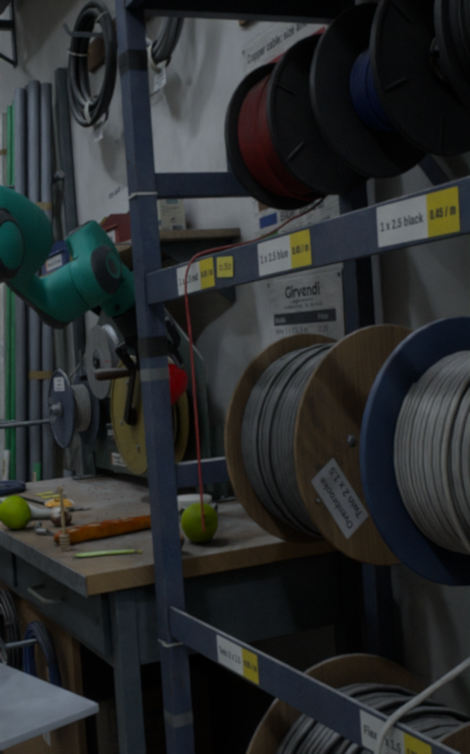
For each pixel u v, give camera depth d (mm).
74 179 2888
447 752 829
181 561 1398
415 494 993
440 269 1399
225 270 1143
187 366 2006
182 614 1343
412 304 1464
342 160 1129
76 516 1968
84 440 2571
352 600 1604
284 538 1331
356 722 957
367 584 1538
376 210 865
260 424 1254
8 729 1225
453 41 906
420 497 987
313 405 1140
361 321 1508
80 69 2570
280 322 1825
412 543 1026
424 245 1428
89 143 2742
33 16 3148
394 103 1013
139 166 1373
